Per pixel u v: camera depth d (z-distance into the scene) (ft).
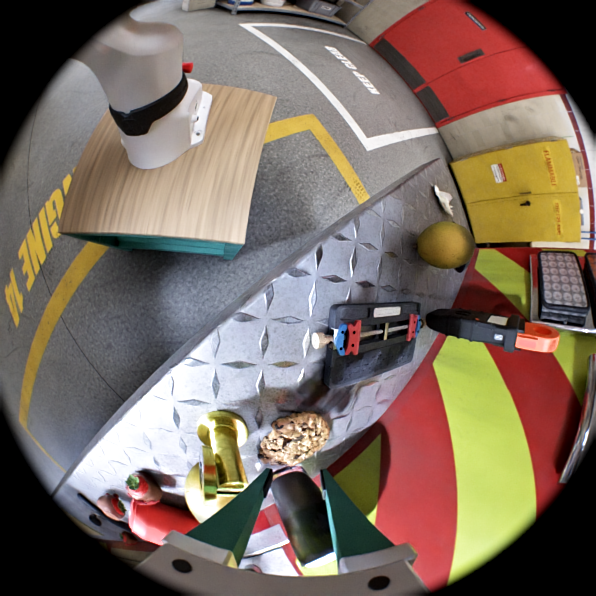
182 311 1.934
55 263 0.943
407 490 0.392
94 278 1.349
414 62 2.855
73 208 0.467
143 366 1.696
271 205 2.314
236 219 0.975
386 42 2.617
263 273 2.341
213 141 0.851
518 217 3.394
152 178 0.726
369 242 0.663
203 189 0.874
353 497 0.481
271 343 0.529
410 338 0.728
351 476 0.590
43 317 0.791
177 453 0.392
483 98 2.123
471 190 4.598
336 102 2.631
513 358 0.497
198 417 0.436
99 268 1.381
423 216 0.835
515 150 2.120
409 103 3.917
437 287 0.929
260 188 2.230
